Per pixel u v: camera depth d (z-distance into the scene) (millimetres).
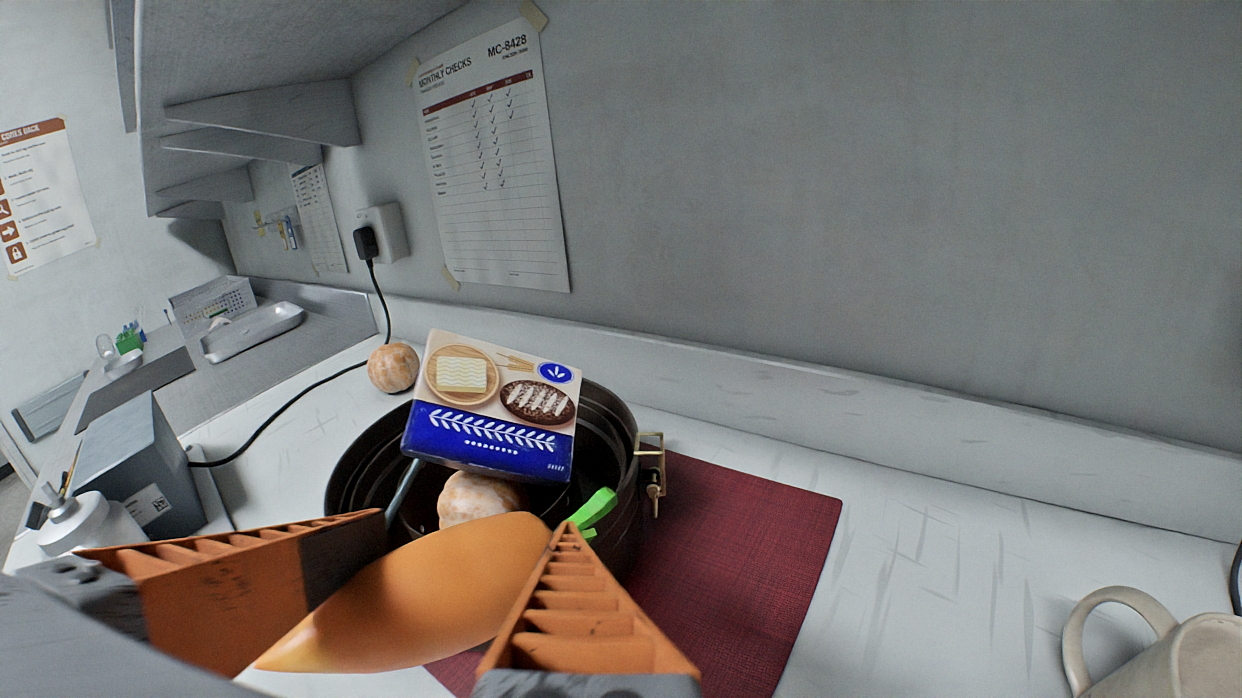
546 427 262
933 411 280
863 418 317
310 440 440
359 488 277
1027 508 249
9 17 481
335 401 519
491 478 268
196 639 56
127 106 762
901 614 209
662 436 265
